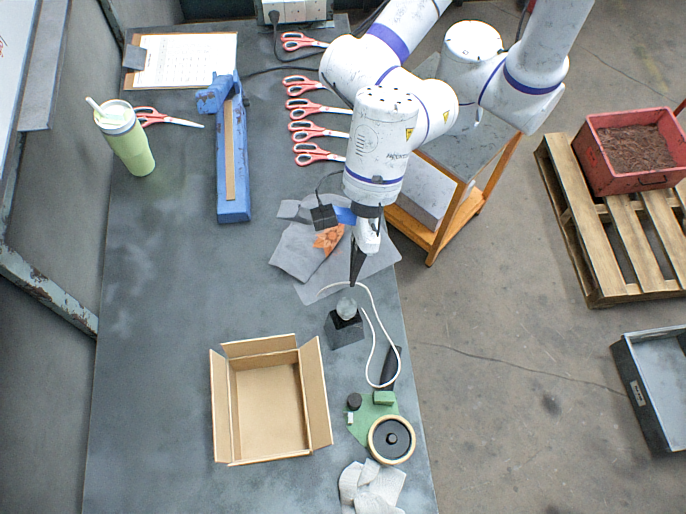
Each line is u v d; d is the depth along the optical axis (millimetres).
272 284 1187
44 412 933
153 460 1017
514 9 2789
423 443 1038
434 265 2102
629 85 2555
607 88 2544
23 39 885
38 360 930
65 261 1074
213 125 1390
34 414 899
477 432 1816
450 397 1868
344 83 874
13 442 829
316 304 1167
